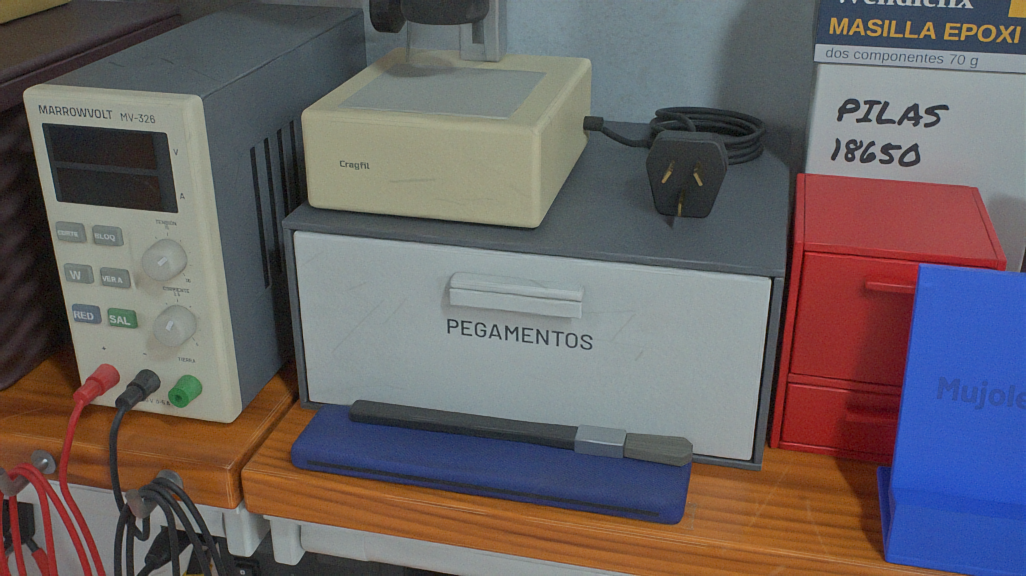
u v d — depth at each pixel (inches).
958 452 17.11
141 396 19.92
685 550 17.86
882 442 19.52
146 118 18.00
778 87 25.96
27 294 22.01
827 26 20.09
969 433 17.02
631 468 18.62
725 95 26.35
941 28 19.63
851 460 19.77
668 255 18.22
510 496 18.52
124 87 18.64
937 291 16.79
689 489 18.99
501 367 19.79
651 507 17.91
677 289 18.27
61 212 19.25
